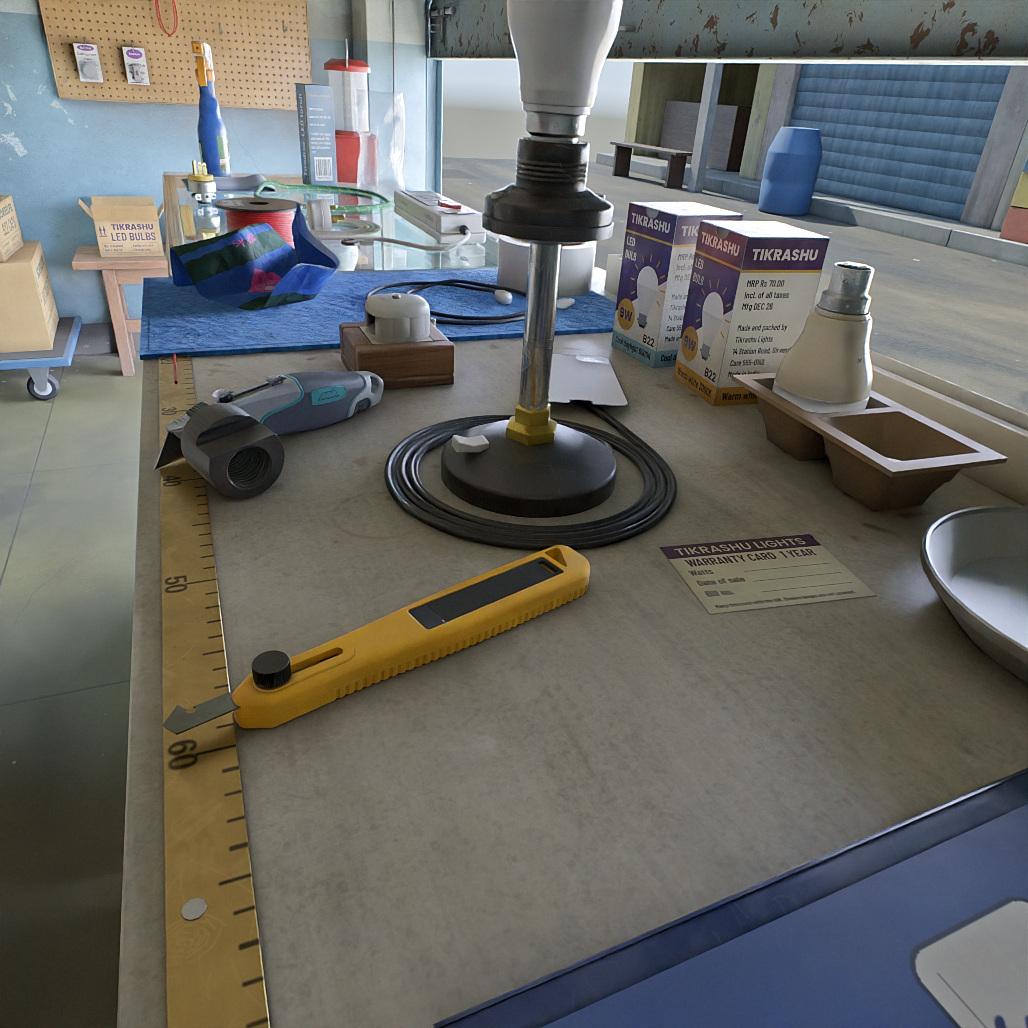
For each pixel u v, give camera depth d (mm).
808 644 316
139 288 3132
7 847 1198
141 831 221
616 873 218
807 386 452
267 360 579
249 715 253
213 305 685
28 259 2595
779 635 320
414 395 534
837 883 209
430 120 3077
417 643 283
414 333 542
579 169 347
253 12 2814
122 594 1778
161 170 2964
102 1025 987
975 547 376
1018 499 443
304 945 195
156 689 270
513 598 309
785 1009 180
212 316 656
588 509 405
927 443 437
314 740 254
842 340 442
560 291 787
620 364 623
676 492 421
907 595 352
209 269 699
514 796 239
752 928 197
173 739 249
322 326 650
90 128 2817
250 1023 177
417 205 1084
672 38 1560
